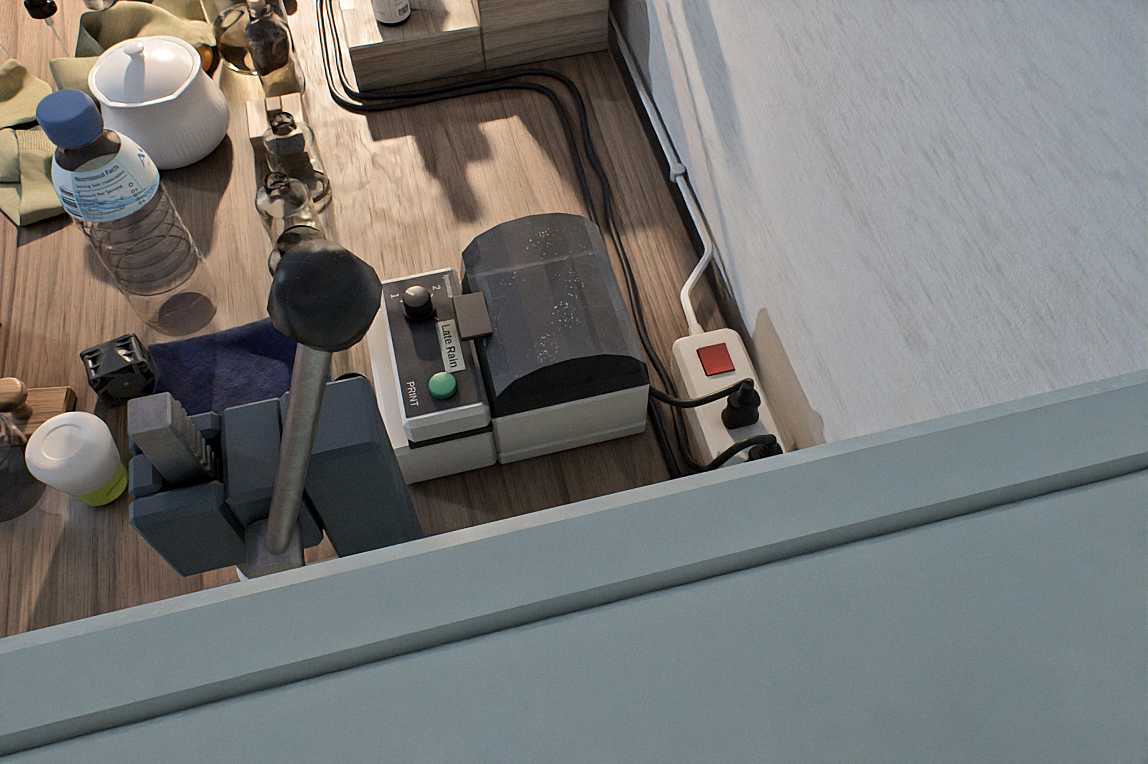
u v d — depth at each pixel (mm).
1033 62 354
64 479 614
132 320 753
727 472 211
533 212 812
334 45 923
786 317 661
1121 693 182
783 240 636
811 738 178
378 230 802
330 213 813
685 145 809
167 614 191
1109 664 185
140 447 371
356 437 394
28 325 751
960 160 414
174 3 934
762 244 677
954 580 194
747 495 204
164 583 636
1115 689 182
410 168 841
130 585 635
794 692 182
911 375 500
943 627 189
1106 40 317
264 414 412
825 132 538
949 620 190
